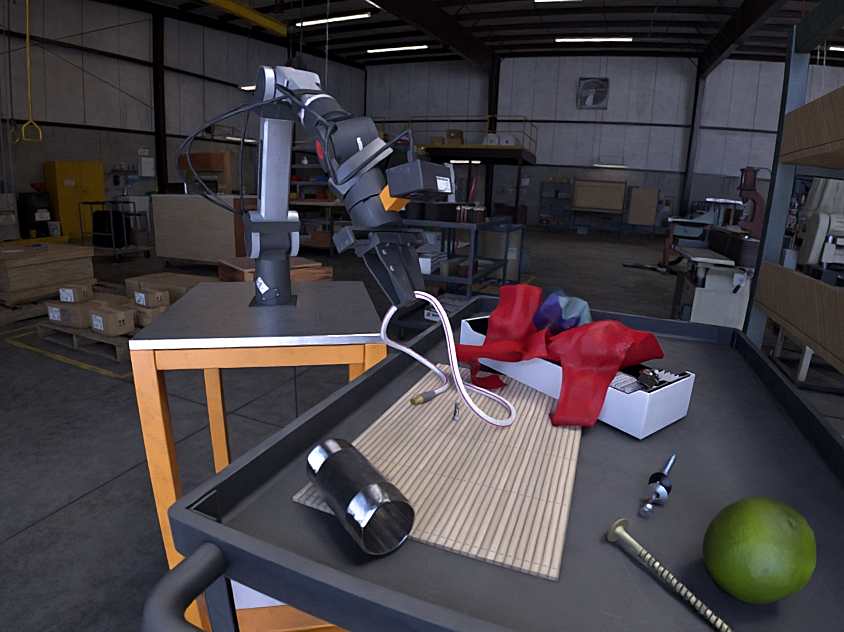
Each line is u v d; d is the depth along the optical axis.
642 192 14.339
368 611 0.258
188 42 11.592
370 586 0.264
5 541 1.270
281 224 0.848
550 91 17.644
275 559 0.279
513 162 18.669
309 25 13.765
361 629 0.265
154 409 0.694
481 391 0.610
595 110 17.249
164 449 0.714
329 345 0.735
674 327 0.926
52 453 1.766
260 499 0.387
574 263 8.179
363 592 0.259
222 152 8.770
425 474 0.432
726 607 0.288
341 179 0.540
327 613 0.272
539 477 0.434
